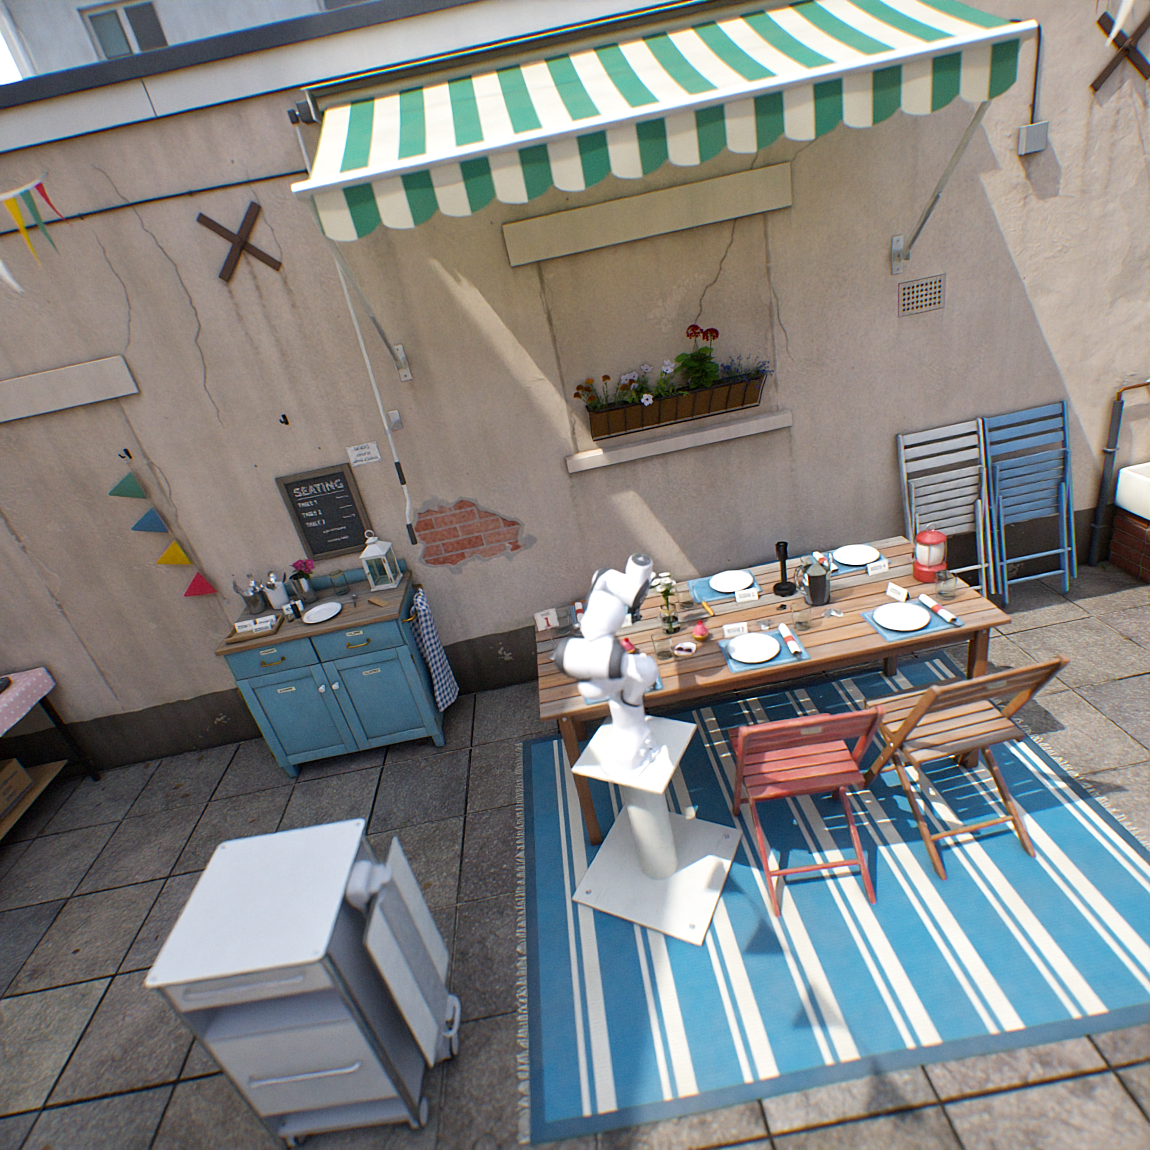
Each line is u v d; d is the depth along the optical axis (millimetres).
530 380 3235
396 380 3186
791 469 3539
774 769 2416
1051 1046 1908
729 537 3682
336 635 3232
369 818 3244
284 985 1683
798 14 2524
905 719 2520
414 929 1932
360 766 3589
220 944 1703
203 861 3194
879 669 3459
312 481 3354
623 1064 2076
